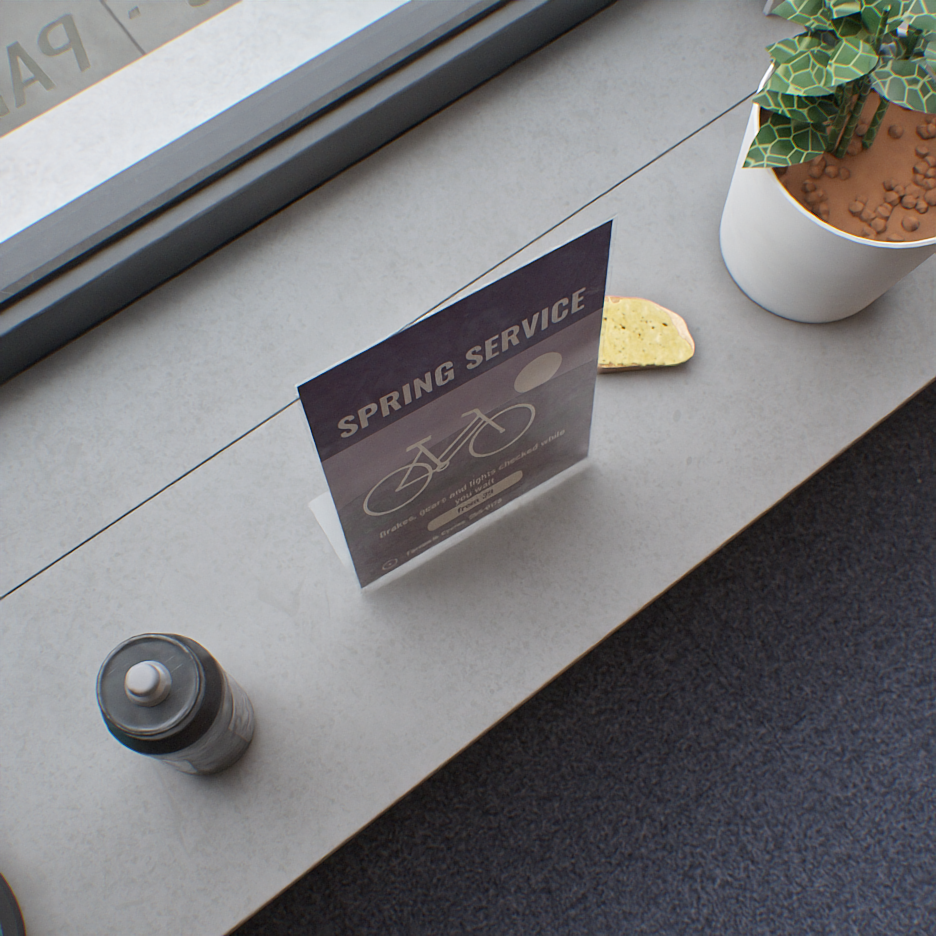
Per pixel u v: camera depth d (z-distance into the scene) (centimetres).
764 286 98.8
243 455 95.3
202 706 70.4
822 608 143.8
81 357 96.8
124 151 101.8
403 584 93.2
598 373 99.3
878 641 143.1
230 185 95.5
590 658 140.0
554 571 94.3
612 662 140.1
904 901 134.4
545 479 95.4
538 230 103.2
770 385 100.4
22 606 90.6
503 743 136.4
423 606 92.8
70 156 101.6
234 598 91.9
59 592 91.1
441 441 80.3
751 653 141.6
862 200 90.2
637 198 104.8
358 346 98.8
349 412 70.8
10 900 82.2
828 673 141.5
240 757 87.8
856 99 84.8
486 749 136.1
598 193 104.7
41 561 91.7
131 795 87.1
